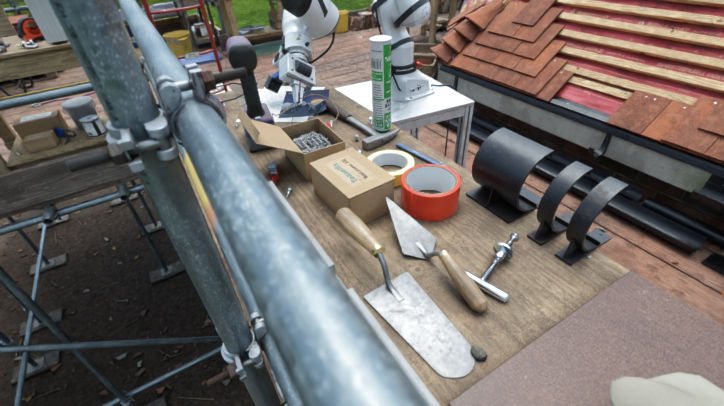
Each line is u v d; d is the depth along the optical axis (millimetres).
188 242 476
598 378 429
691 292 1472
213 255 515
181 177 437
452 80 2701
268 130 811
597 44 2059
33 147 2270
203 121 359
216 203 269
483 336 498
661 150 1691
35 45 1975
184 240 473
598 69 2010
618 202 1896
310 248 221
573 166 584
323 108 1091
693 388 375
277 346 183
